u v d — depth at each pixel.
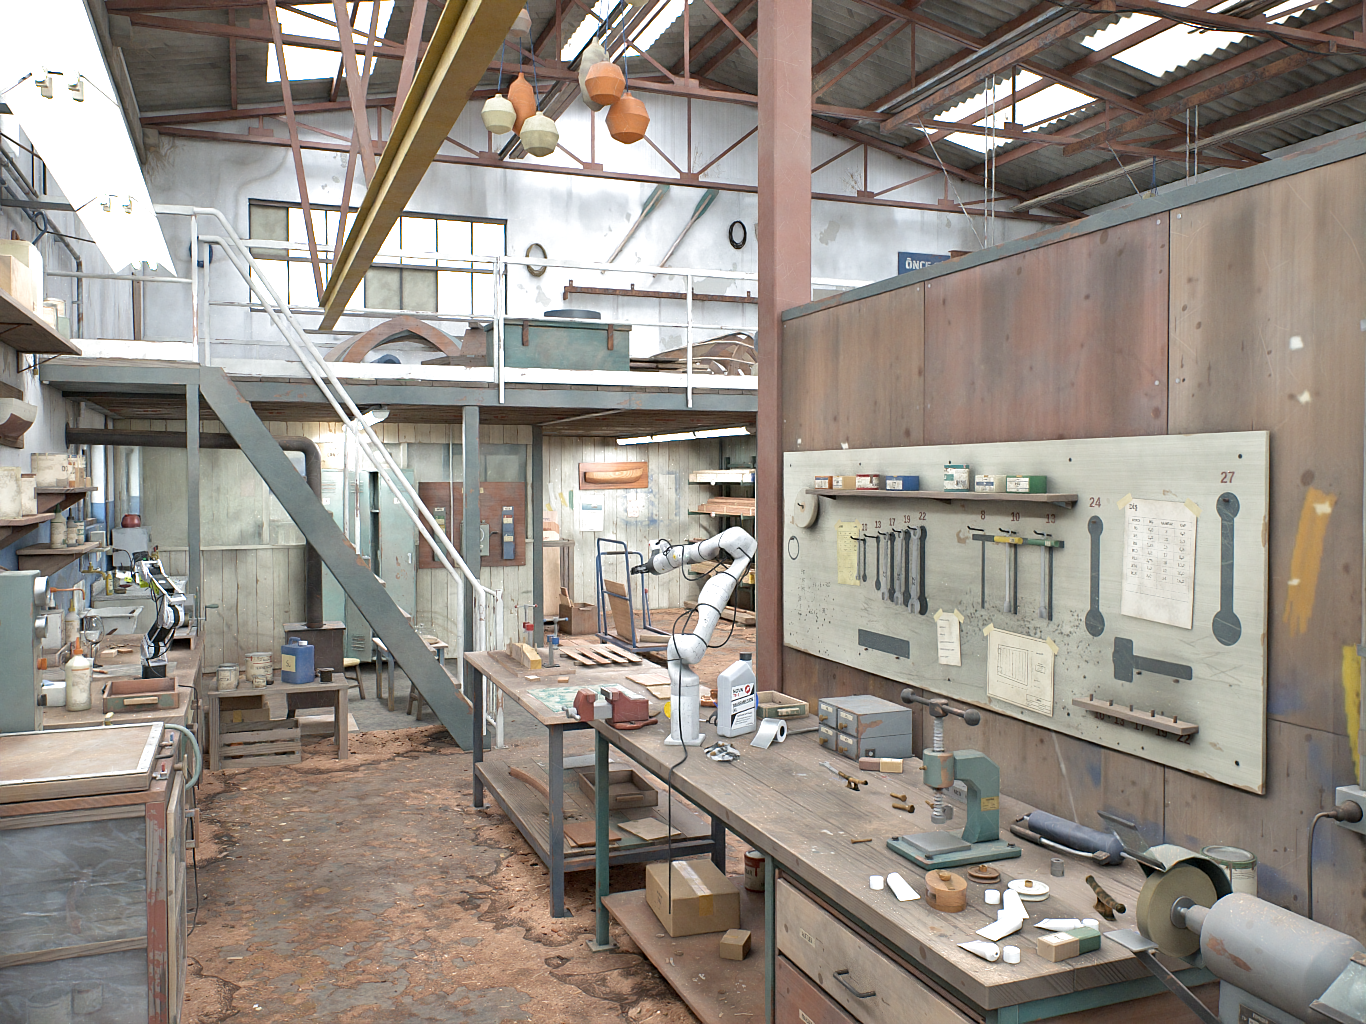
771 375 4.329
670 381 8.293
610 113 6.381
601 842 4.082
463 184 13.770
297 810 5.784
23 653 3.584
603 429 12.309
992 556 3.072
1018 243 2.986
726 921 3.769
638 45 13.454
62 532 5.560
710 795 3.011
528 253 14.010
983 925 2.135
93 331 8.346
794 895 2.614
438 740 7.307
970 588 3.167
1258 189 2.282
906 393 3.503
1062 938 1.999
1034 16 11.615
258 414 8.941
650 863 4.964
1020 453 2.956
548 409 8.398
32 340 5.112
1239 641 2.310
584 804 5.056
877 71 13.822
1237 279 2.333
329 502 9.729
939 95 10.965
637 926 3.811
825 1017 2.480
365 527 9.659
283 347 13.060
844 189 15.685
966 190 16.416
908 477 3.360
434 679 6.923
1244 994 1.676
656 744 3.579
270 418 9.800
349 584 6.727
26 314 4.300
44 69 3.187
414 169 3.080
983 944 1.989
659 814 4.912
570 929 4.251
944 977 2.001
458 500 10.536
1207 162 13.492
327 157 13.188
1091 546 2.711
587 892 4.591
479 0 2.007
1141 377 2.585
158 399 7.437
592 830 4.609
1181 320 2.473
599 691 4.763
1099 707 2.621
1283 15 9.626
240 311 12.883
